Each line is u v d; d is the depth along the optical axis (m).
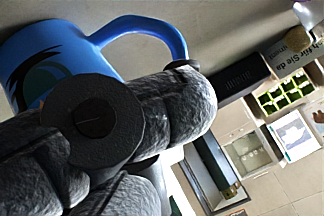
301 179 5.864
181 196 0.933
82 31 0.260
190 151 7.829
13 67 0.208
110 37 0.235
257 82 0.658
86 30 0.262
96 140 0.056
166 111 0.064
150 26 0.229
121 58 0.350
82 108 0.057
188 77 0.068
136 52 0.356
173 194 0.909
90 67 0.209
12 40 0.210
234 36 0.488
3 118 0.341
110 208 0.062
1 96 0.293
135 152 0.063
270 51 0.699
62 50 0.208
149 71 0.440
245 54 0.643
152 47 0.366
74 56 0.209
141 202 0.068
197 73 0.069
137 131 0.059
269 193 6.184
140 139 0.058
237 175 5.918
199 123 0.067
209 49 0.486
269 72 0.654
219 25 0.410
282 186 6.047
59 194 0.054
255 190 6.316
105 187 0.070
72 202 0.057
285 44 0.636
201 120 0.067
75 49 0.213
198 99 0.066
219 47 0.503
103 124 0.057
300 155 5.604
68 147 0.054
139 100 0.062
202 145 8.399
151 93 0.064
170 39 0.226
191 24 0.360
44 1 0.205
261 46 0.649
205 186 7.449
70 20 0.238
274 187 6.124
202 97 0.067
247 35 0.520
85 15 0.241
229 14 0.391
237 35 0.491
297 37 0.612
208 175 8.006
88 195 0.068
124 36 0.305
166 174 0.932
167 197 0.084
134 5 0.263
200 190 7.844
